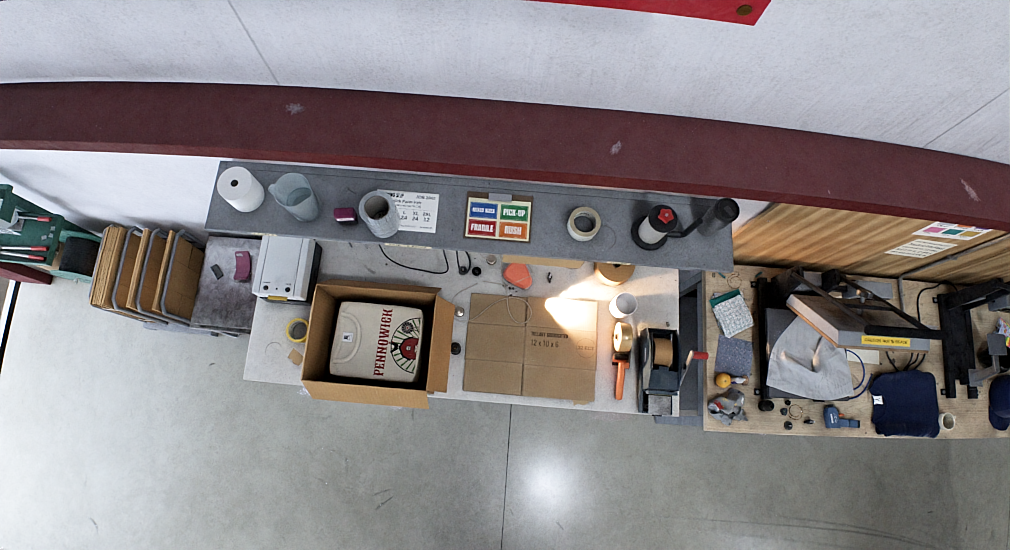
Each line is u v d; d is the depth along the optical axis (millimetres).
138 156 1892
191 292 2855
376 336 2031
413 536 2840
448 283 2269
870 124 1313
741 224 2084
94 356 3047
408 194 1810
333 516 2858
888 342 1711
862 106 1243
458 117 1361
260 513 2852
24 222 2355
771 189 1325
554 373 2161
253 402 3003
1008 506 2872
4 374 3003
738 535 2856
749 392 2289
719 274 2421
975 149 1341
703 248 1777
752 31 1051
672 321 2242
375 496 2889
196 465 2908
